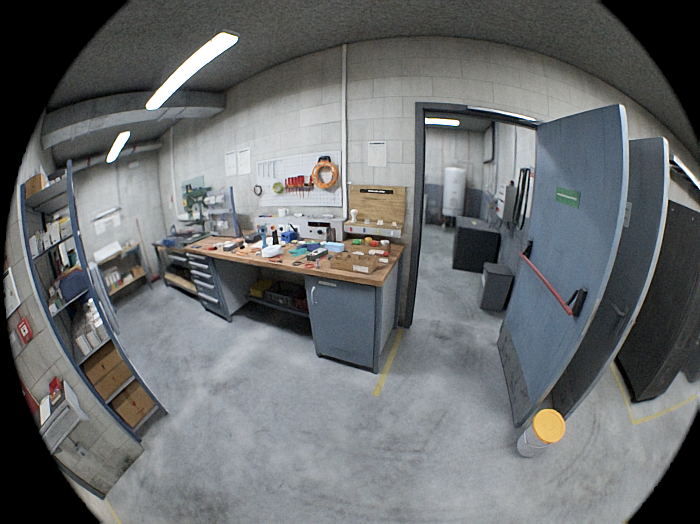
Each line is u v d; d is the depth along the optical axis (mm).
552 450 901
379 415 1471
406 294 2241
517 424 1163
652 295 888
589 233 762
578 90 818
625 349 1204
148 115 1211
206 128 2235
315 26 1007
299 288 2622
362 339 1697
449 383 1701
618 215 517
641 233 552
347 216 2121
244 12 607
